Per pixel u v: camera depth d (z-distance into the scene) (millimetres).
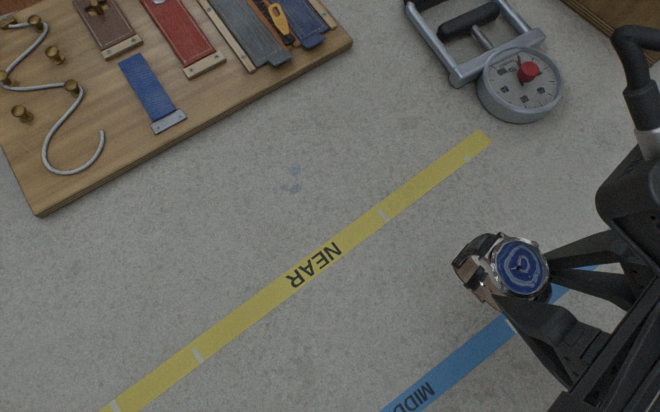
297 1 449
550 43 460
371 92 435
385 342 356
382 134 420
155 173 402
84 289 366
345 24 463
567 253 269
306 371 348
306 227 388
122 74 420
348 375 347
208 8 443
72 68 422
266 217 390
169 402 338
